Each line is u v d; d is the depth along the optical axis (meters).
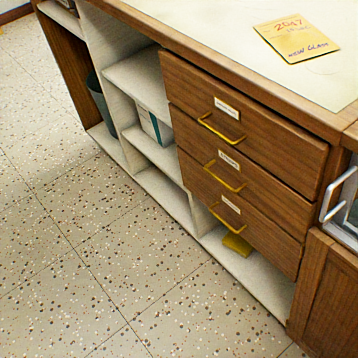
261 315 1.308
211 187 1.001
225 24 0.770
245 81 0.654
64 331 1.356
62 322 1.379
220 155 0.858
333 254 0.722
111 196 1.729
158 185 1.604
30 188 1.823
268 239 0.904
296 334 1.101
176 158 1.346
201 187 1.056
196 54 0.727
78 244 1.585
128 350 1.287
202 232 1.394
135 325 1.339
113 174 1.815
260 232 0.918
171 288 1.411
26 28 2.892
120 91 1.365
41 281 1.496
